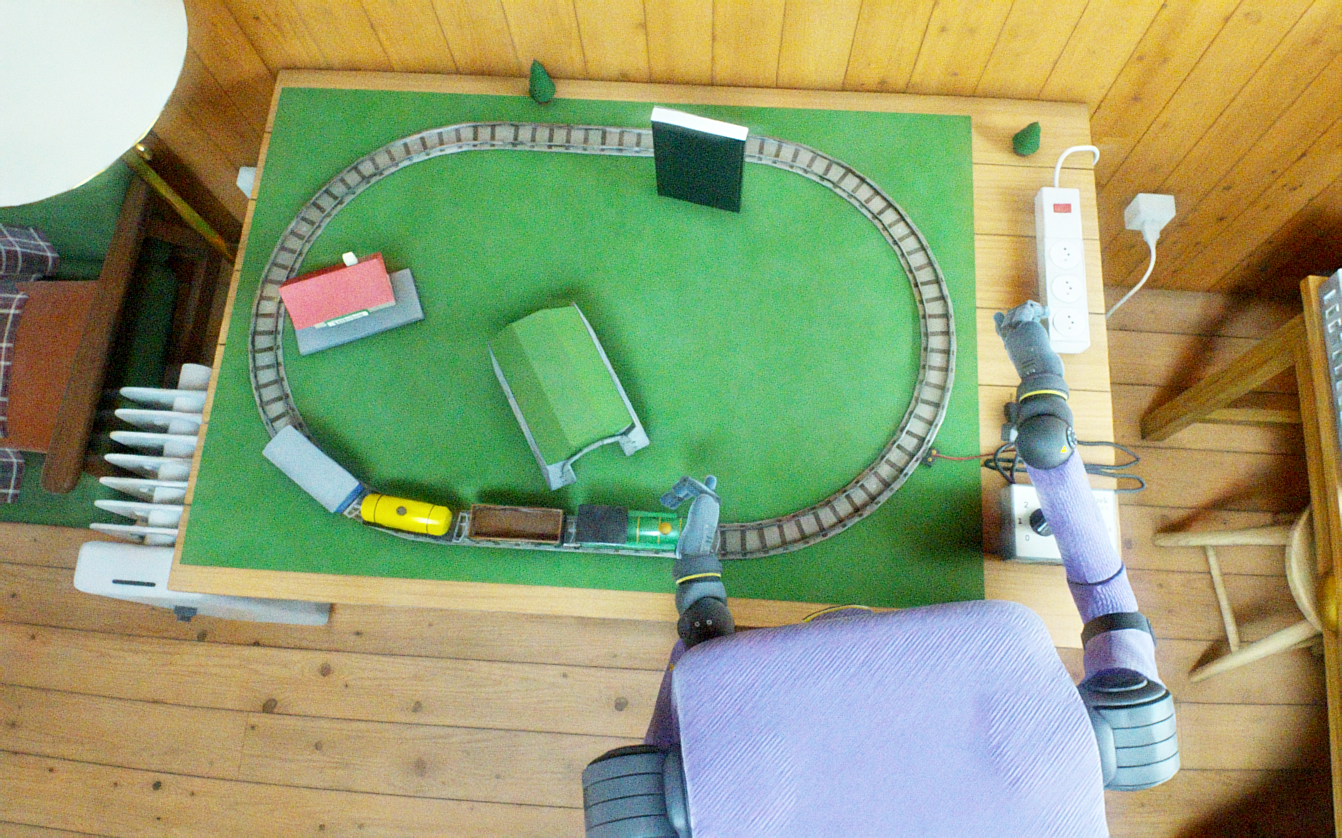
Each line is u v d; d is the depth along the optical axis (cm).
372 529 140.5
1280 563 206.7
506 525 135.8
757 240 152.7
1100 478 140.3
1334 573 139.9
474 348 148.4
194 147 192.1
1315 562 162.5
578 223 154.3
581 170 157.1
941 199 154.0
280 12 150.6
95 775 199.7
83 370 162.4
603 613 136.3
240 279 152.8
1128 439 215.8
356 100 162.0
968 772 88.0
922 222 152.9
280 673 205.2
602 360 134.5
